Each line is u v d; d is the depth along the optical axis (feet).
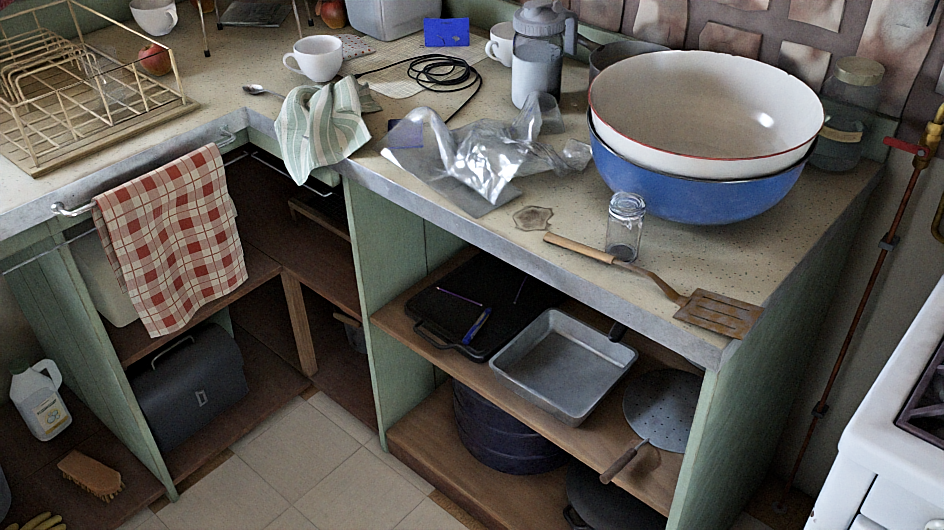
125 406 5.459
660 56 4.246
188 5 6.308
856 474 2.995
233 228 5.051
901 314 4.802
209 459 6.220
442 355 5.167
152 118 4.831
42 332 6.264
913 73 4.044
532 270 3.823
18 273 5.692
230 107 4.955
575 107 4.889
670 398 4.834
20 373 5.937
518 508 5.720
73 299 4.871
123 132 4.702
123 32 5.903
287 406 6.861
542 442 5.666
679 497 4.054
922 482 2.724
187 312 4.997
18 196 4.208
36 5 5.540
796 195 4.109
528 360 5.112
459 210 4.048
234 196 6.735
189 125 4.783
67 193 4.300
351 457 6.431
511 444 5.681
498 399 4.867
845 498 3.093
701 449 3.819
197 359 6.150
